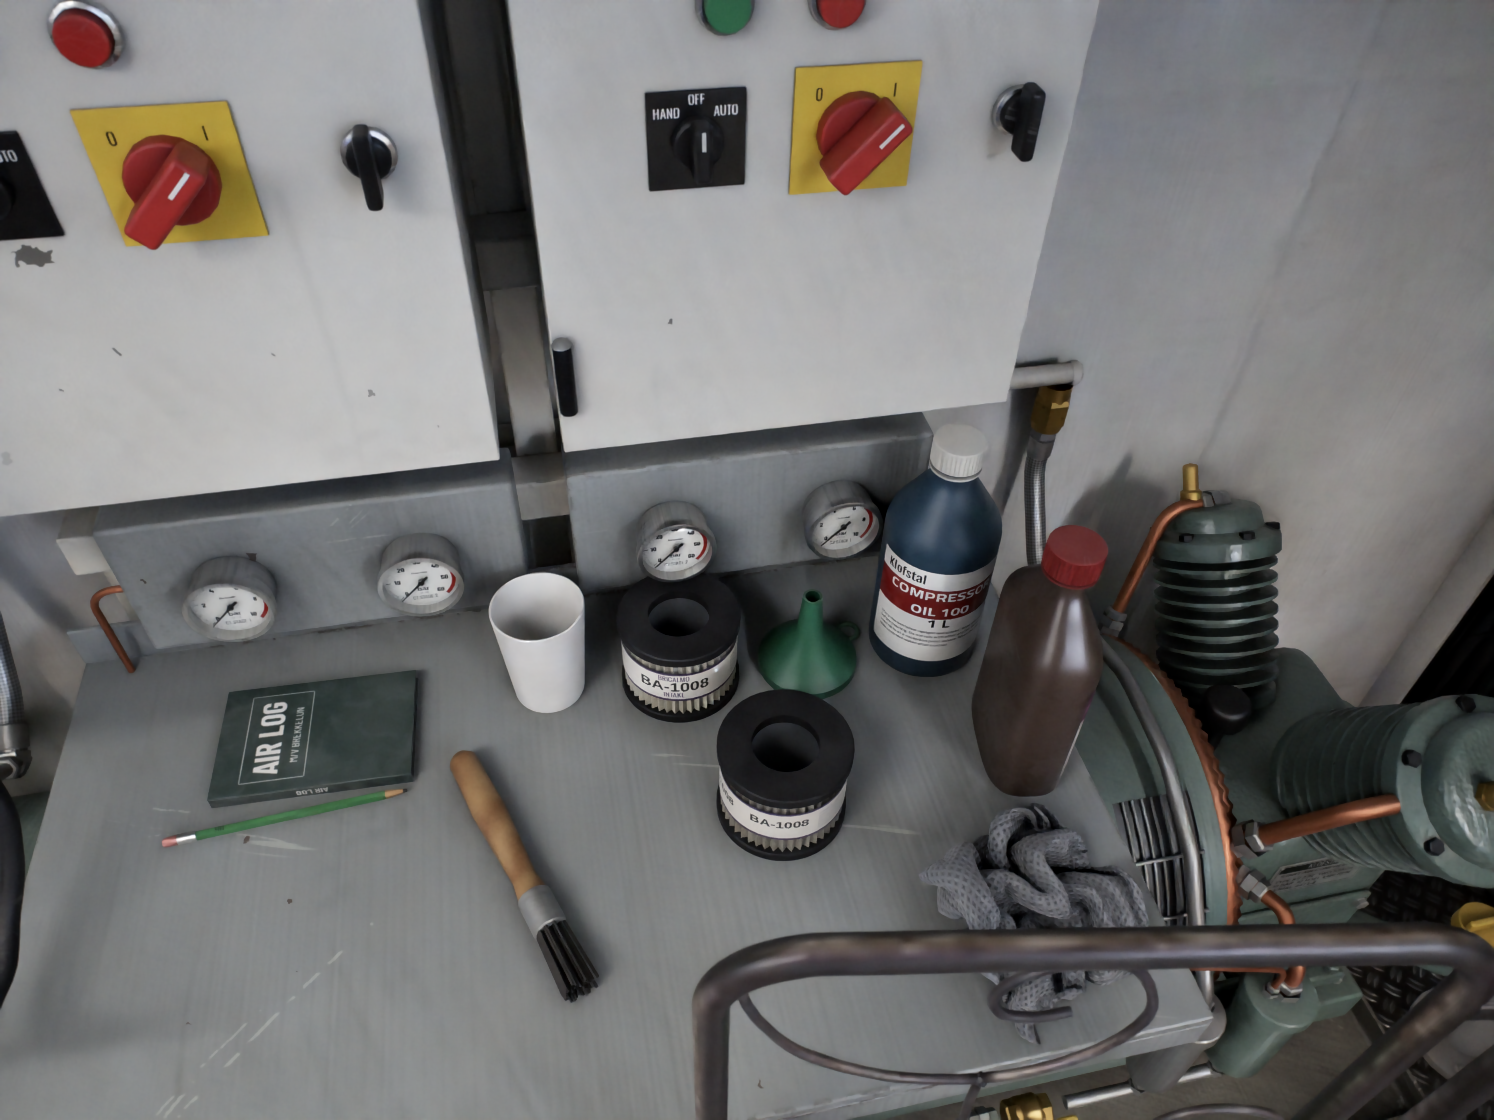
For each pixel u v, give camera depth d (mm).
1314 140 998
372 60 505
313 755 847
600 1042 709
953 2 543
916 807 841
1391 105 989
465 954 749
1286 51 930
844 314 660
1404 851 941
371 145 514
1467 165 1055
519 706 900
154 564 808
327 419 635
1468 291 1173
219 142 514
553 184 565
